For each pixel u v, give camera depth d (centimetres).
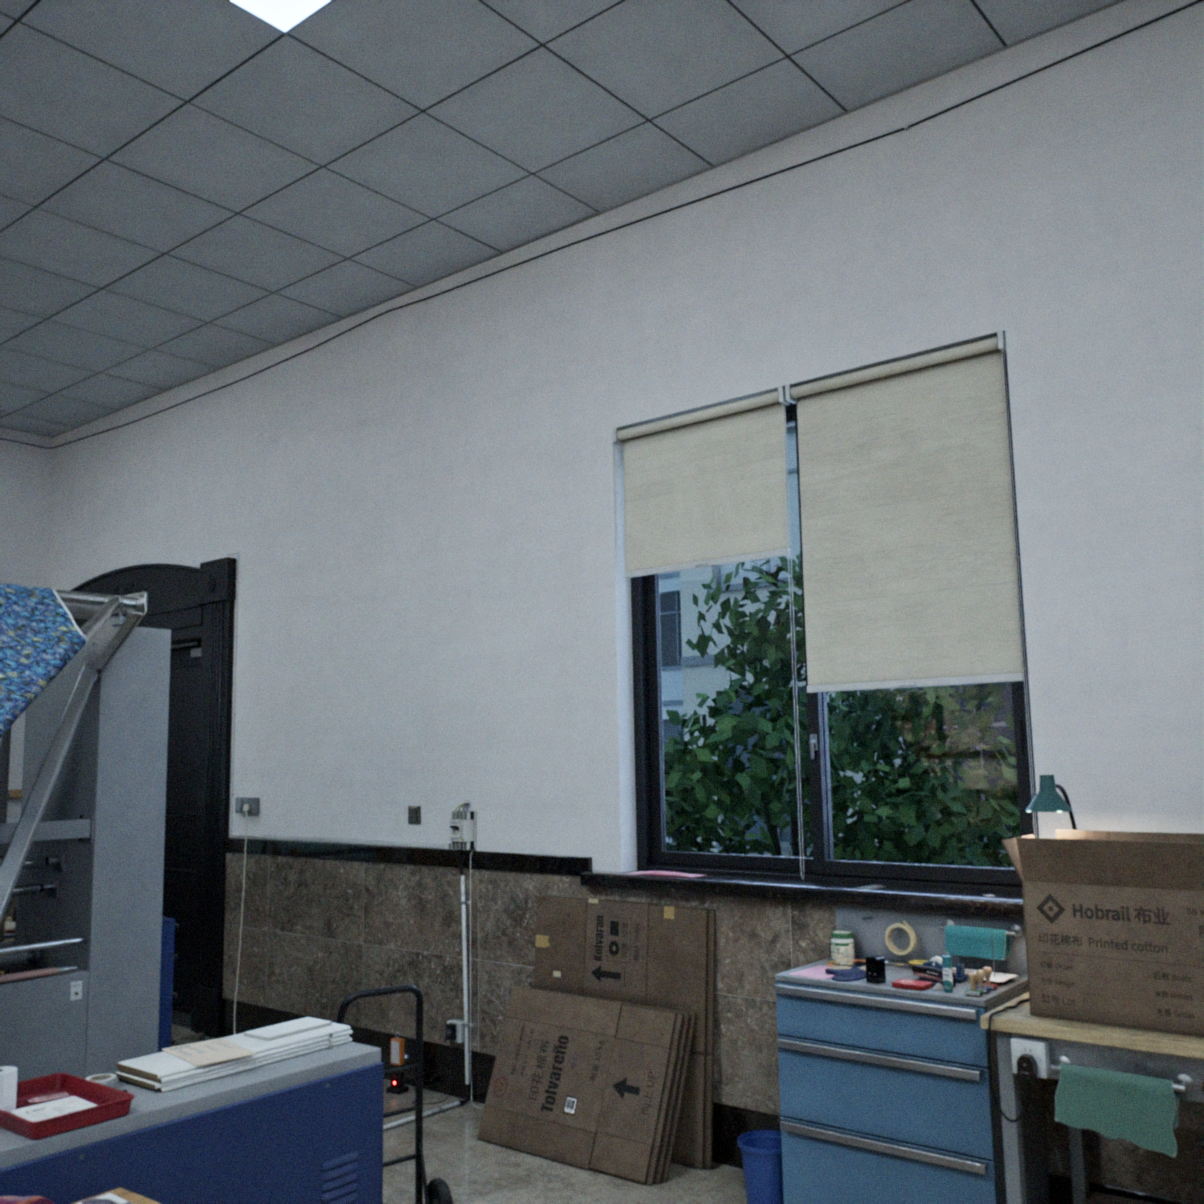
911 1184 325.8
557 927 471.3
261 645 633.6
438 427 555.1
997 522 377.5
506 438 524.3
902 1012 332.1
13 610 351.8
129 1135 231.3
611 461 482.5
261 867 611.8
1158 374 346.3
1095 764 347.8
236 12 361.1
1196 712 331.3
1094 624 351.7
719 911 426.2
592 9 362.8
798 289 430.9
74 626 360.3
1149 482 345.2
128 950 410.5
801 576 431.8
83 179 462.0
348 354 606.6
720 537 447.4
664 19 368.4
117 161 449.0
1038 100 377.9
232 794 637.1
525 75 397.1
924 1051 326.9
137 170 456.0
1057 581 360.0
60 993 390.4
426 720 541.8
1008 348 376.9
